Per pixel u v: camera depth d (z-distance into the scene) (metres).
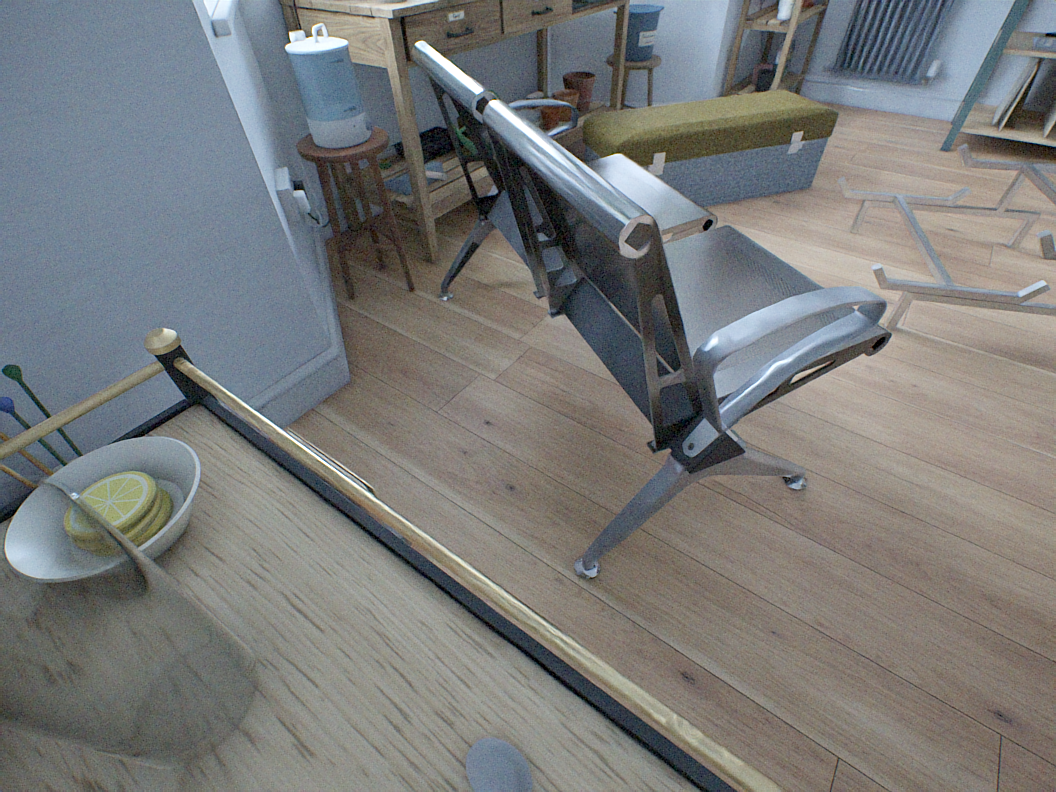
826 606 1.038
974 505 1.199
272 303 1.248
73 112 0.823
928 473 1.266
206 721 0.253
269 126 1.516
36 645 0.280
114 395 0.361
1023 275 1.888
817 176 2.557
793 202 2.354
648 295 0.675
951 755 0.858
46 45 0.769
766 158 2.259
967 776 0.837
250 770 0.238
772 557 1.115
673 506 1.212
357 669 0.268
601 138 2.102
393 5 1.472
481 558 1.126
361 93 2.056
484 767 0.236
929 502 1.207
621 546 1.141
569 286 1.261
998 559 1.103
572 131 2.436
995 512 1.185
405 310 1.800
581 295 1.243
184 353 0.387
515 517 1.198
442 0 1.545
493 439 1.370
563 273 1.313
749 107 2.201
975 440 1.338
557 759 0.239
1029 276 1.882
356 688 0.262
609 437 1.367
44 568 0.285
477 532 1.172
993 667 0.952
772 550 1.127
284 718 0.253
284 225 1.223
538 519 1.193
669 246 1.289
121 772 0.239
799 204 2.338
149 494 0.316
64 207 0.861
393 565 0.310
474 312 1.784
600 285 1.118
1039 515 1.177
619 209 0.600
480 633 0.280
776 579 1.080
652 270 0.648
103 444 1.064
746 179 2.301
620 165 1.644
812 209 2.300
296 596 0.297
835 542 1.138
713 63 2.885
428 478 1.282
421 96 2.296
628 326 1.110
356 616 0.288
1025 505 1.196
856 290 0.812
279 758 0.241
